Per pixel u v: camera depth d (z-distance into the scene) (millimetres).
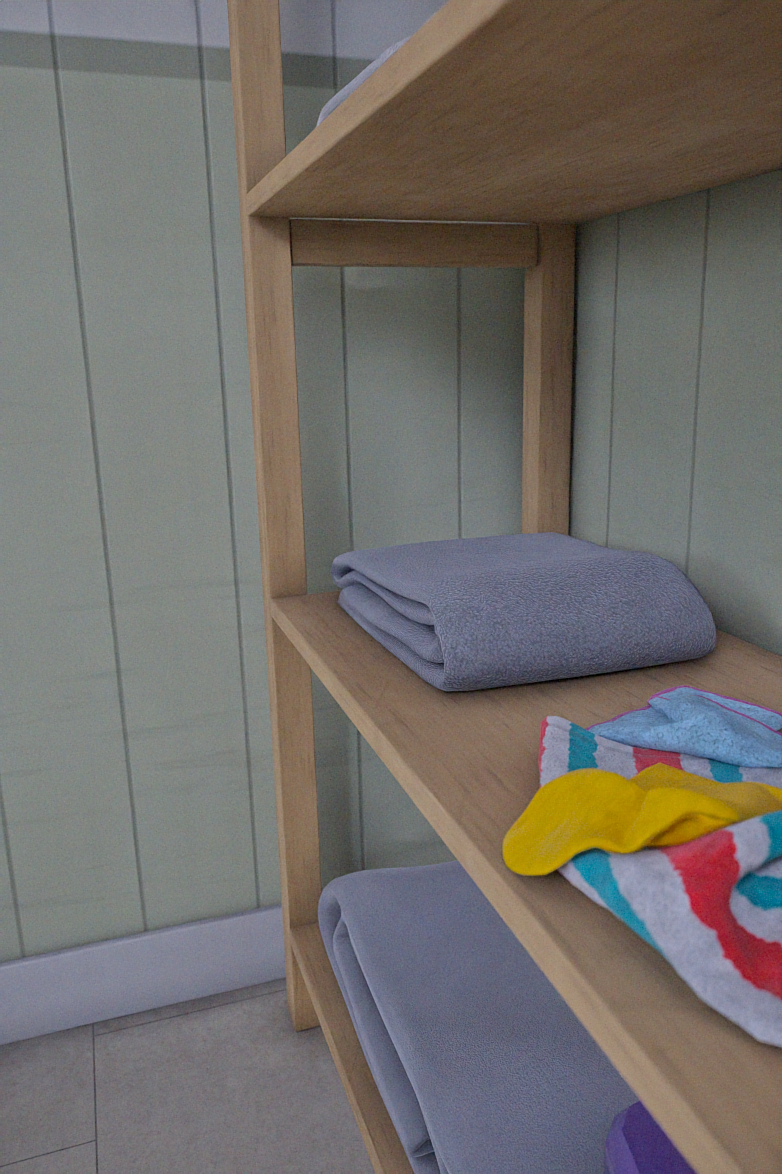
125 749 1021
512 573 698
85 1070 1002
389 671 700
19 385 902
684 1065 311
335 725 1098
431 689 661
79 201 882
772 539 720
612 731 543
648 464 868
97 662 989
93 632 980
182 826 1064
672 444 830
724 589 781
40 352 901
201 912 1097
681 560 835
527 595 676
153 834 1055
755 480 731
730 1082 303
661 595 696
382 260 886
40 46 843
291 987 1041
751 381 724
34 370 903
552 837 425
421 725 598
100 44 858
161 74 880
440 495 1074
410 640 696
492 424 1075
